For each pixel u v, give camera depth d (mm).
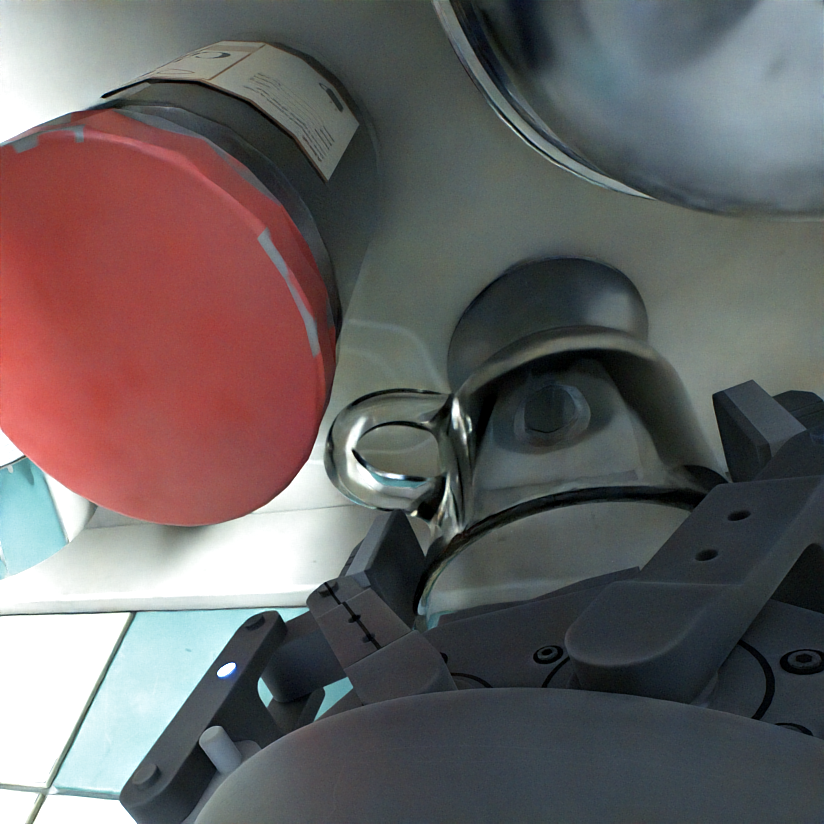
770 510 73
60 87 202
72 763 251
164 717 255
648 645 60
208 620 288
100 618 312
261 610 283
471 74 130
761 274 199
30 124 212
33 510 220
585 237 202
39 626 322
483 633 92
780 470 87
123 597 309
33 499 217
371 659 85
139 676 275
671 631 60
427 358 243
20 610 338
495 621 93
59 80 201
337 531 294
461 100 183
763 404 109
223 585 290
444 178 198
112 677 280
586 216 198
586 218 198
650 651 59
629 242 200
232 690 117
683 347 220
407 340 240
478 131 187
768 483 78
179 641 284
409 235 212
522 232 205
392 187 203
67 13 187
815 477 74
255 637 133
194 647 278
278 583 280
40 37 193
